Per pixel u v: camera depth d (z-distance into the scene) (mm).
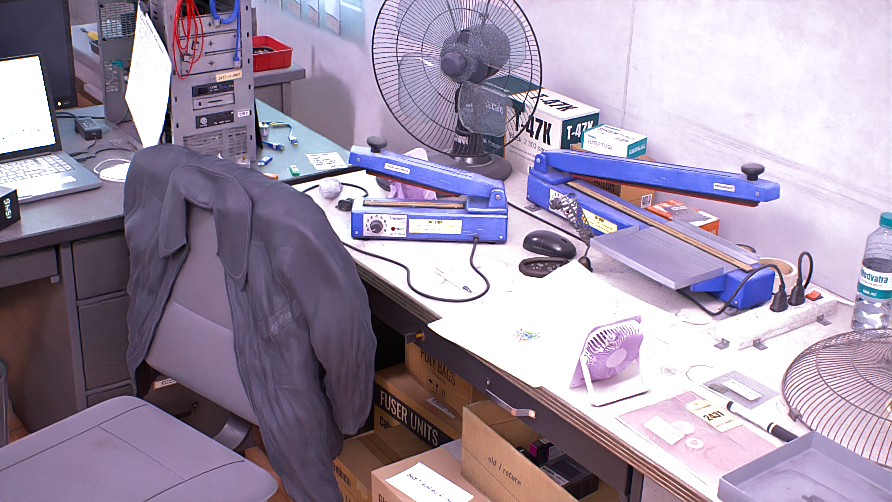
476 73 2759
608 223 2555
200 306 2410
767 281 2326
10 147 2851
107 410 2517
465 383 2809
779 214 2531
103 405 2544
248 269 2277
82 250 2635
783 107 2462
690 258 2362
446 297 2337
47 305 2780
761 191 2236
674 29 2653
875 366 2001
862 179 2348
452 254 2510
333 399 2341
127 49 3085
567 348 2172
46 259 2595
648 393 2046
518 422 2456
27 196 2673
